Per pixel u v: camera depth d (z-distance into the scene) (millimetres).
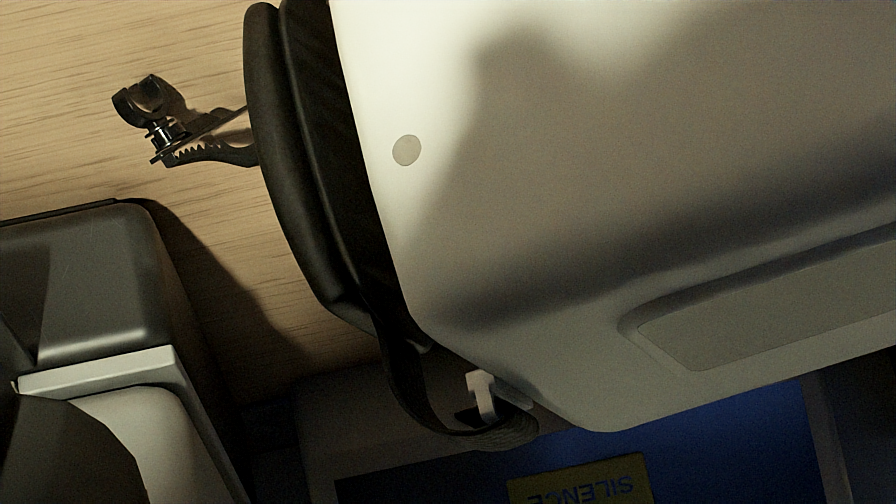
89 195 562
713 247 331
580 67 342
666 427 725
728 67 331
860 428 806
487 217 341
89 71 498
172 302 562
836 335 377
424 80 353
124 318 542
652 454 725
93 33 481
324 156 397
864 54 322
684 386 392
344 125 416
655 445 725
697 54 334
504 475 726
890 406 808
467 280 341
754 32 331
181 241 604
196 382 589
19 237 552
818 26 326
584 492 721
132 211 555
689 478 724
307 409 735
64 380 536
